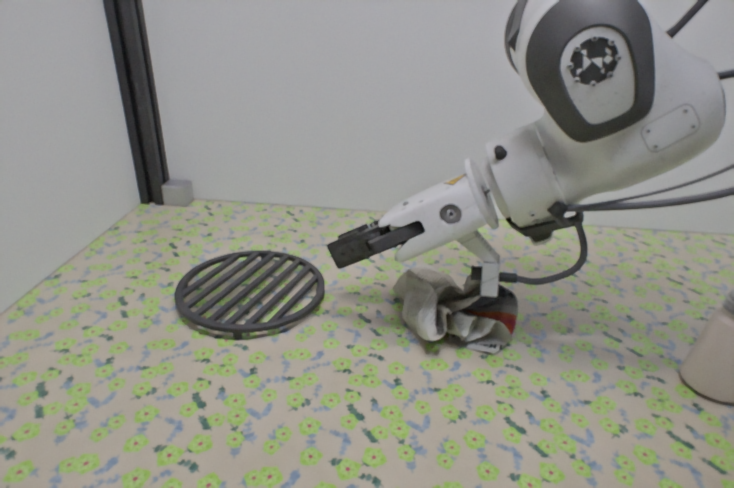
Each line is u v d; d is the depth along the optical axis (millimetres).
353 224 799
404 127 782
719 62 714
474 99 756
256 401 442
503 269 687
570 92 360
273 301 556
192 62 754
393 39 722
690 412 459
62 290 586
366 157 808
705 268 721
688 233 834
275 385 461
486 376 487
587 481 386
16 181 548
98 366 474
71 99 632
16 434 400
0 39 514
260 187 844
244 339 520
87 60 660
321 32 723
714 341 459
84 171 669
